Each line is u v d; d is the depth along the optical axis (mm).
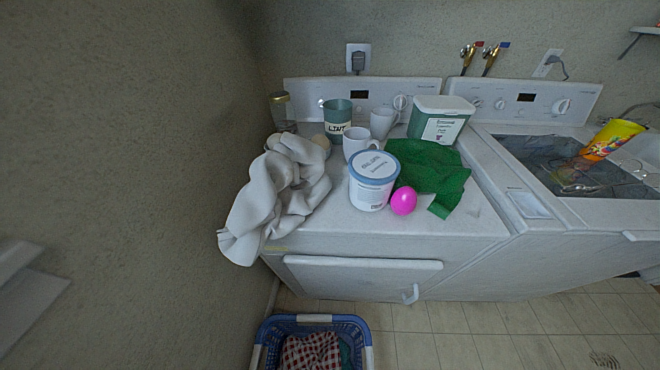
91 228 277
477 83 690
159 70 378
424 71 801
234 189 682
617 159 554
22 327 198
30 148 212
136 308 344
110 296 302
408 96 715
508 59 736
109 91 293
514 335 920
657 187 445
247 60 729
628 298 1001
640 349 834
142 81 345
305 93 736
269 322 818
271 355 827
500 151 594
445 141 597
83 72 258
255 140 831
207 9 499
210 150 549
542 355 854
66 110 243
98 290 285
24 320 200
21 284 199
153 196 380
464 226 396
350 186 412
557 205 424
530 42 684
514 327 945
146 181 364
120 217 318
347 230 400
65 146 244
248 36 724
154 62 366
